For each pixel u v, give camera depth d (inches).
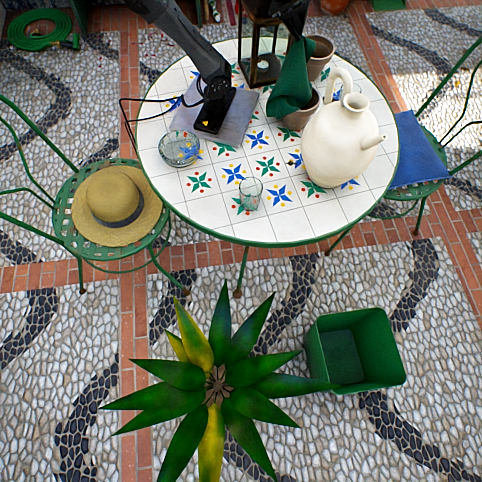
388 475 49.70
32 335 56.42
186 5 93.03
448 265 63.51
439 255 64.30
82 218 45.44
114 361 55.10
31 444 50.11
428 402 53.84
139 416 35.19
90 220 45.33
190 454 36.29
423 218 67.50
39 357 55.05
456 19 93.57
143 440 50.69
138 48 85.51
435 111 79.34
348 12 93.60
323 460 50.25
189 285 60.62
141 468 49.25
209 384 48.48
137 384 53.79
